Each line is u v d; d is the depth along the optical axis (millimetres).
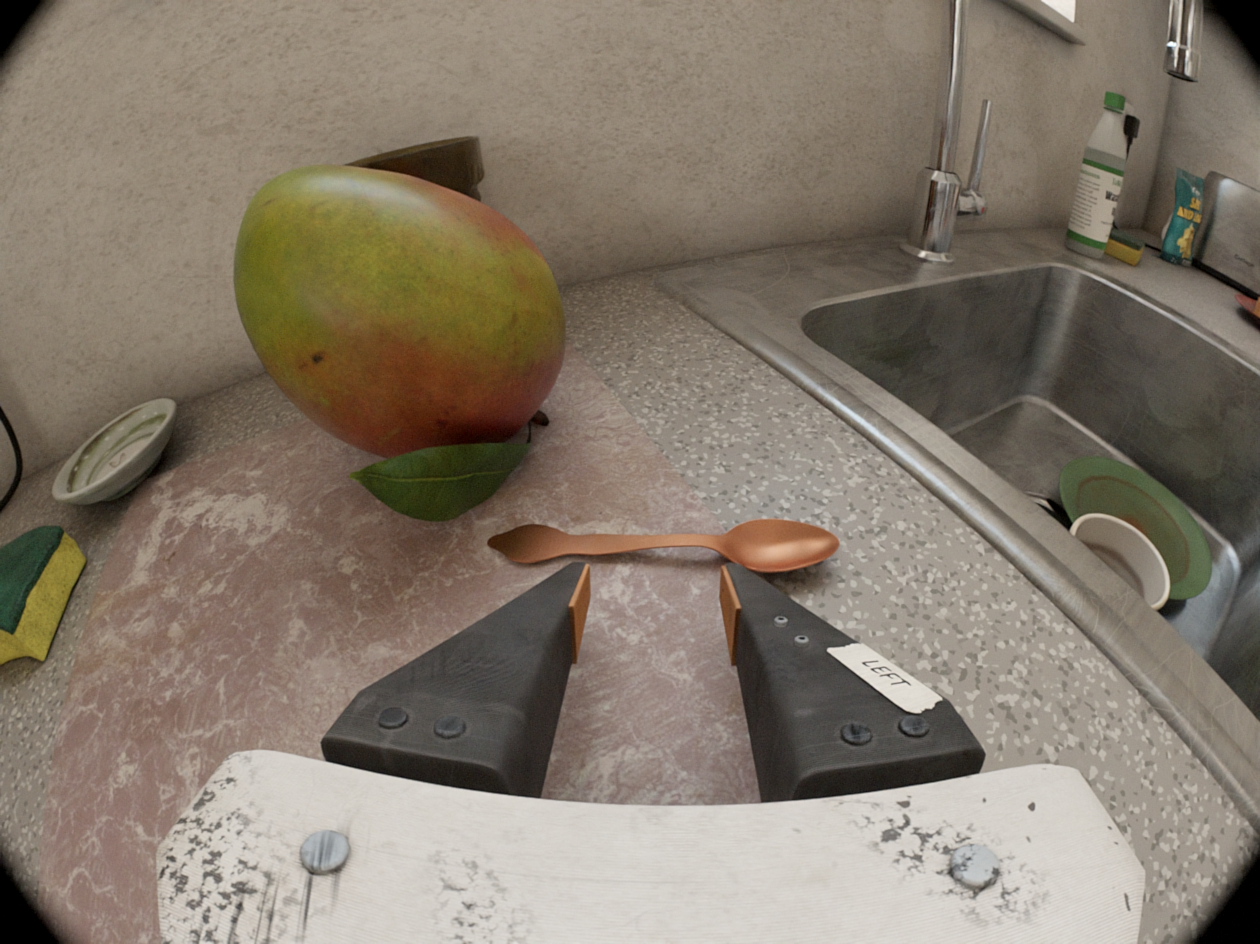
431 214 137
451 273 137
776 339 279
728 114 339
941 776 56
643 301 335
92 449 220
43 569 137
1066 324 458
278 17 187
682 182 360
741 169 371
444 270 136
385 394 140
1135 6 387
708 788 109
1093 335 433
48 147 150
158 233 222
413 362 137
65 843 73
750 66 320
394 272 127
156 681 126
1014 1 322
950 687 122
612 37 275
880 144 404
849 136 387
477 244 146
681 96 318
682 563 165
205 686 127
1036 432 473
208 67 183
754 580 123
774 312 308
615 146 324
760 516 180
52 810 79
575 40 268
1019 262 416
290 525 186
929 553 160
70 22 115
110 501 206
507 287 153
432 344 138
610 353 280
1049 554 149
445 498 163
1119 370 412
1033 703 112
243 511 194
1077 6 364
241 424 254
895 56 350
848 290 337
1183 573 291
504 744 63
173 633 142
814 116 364
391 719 64
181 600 155
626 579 161
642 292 348
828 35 321
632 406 238
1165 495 356
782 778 63
